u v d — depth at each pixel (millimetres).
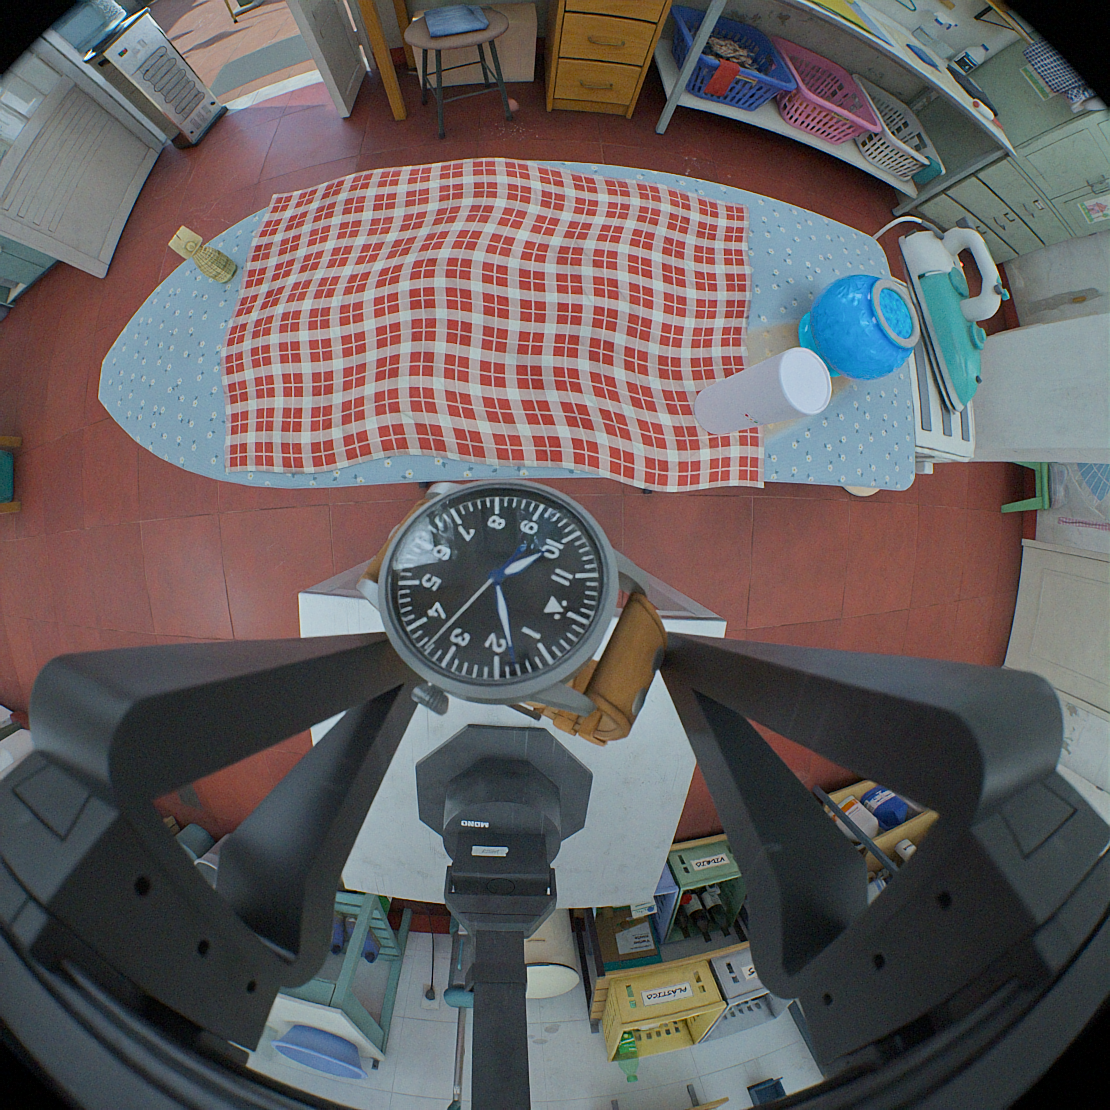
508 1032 180
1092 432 223
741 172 1103
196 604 1234
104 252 884
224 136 912
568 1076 704
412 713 83
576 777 451
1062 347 240
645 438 399
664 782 470
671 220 363
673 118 1051
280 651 51
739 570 1325
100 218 757
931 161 680
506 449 393
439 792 445
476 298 369
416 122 1010
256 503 1202
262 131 938
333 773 59
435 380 380
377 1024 802
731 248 370
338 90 803
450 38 577
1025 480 1360
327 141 993
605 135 1063
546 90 982
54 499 1109
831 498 1309
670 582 1316
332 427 379
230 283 343
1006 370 371
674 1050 748
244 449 375
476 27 553
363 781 62
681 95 862
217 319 349
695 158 1091
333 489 1214
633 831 480
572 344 382
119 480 1139
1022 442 371
